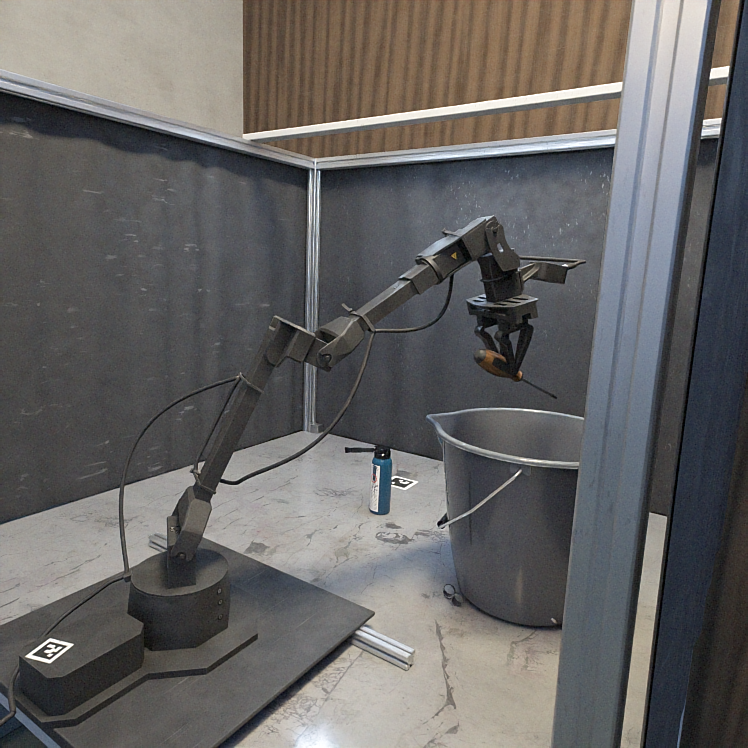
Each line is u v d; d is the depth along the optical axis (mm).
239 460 1541
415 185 1546
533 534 802
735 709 1433
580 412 1376
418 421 1641
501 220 1428
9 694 636
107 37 1652
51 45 1534
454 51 1619
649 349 261
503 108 1102
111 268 1250
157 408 1387
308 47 1891
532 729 673
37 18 1500
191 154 1373
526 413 1048
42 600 887
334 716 680
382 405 1704
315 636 781
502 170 1411
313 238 1718
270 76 1995
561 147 1291
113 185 1230
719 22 1279
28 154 1088
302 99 1931
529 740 658
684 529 364
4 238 1077
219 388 1536
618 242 263
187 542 723
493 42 1556
